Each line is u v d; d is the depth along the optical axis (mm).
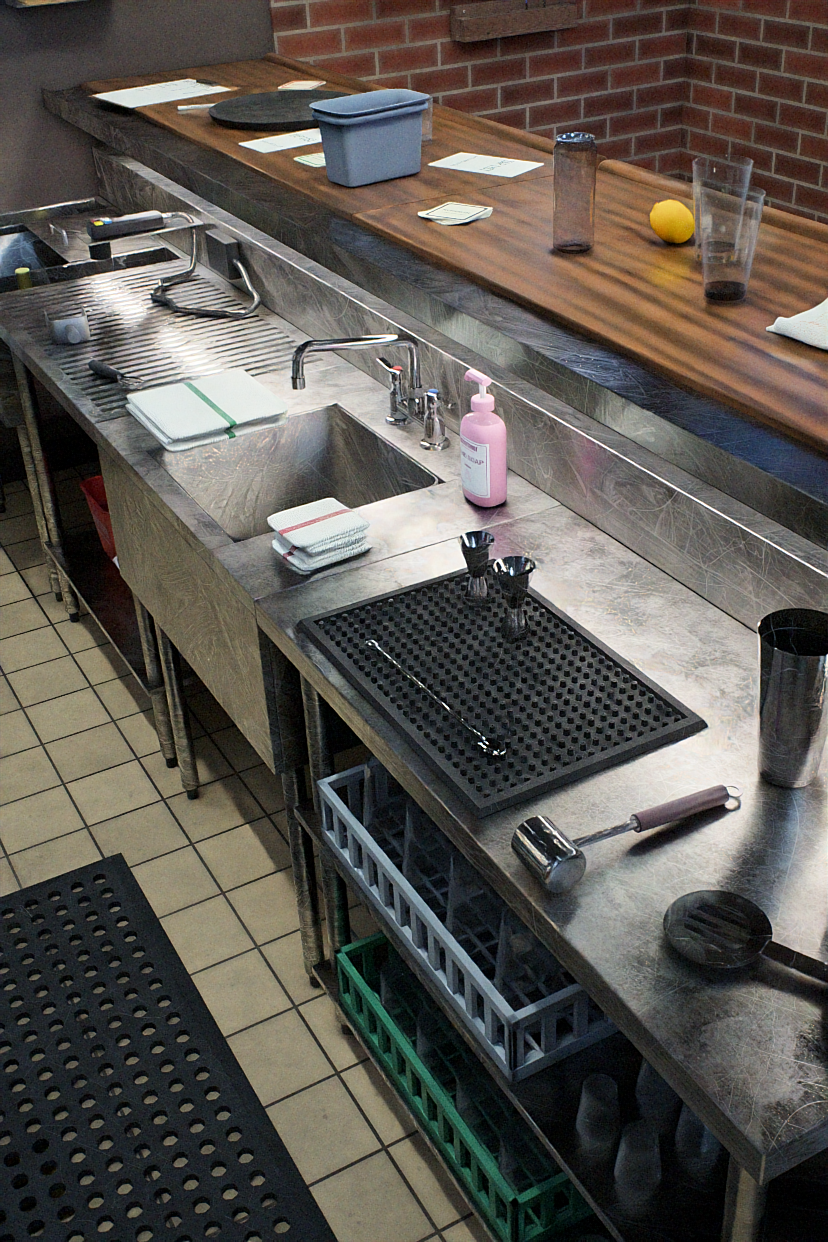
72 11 3543
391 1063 1937
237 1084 2105
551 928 1275
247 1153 2008
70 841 2628
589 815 1401
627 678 1596
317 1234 1882
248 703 1978
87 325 2680
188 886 2505
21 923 2423
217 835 2623
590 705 1561
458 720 1528
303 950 2239
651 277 2027
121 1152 2007
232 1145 2009
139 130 3127
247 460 2327
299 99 3273
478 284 2073
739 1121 1078
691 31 4449
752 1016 1168
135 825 2660
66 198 3744
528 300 1970
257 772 2786
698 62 4462
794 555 1580
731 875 1316
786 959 1205
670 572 1808
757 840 1358
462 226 2302
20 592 3463
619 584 1796
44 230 3387
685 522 1745
